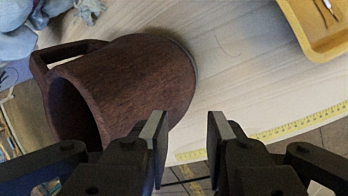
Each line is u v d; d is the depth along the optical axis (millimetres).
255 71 243
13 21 216
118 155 54
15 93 2710
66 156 51
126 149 57
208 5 240
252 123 269
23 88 2430
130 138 61
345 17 153
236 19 231
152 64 190
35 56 178
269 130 260
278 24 207
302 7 180
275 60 225
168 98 195
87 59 164
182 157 350
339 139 840
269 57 228
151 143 68
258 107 257
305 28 188
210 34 254
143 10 285
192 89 238
